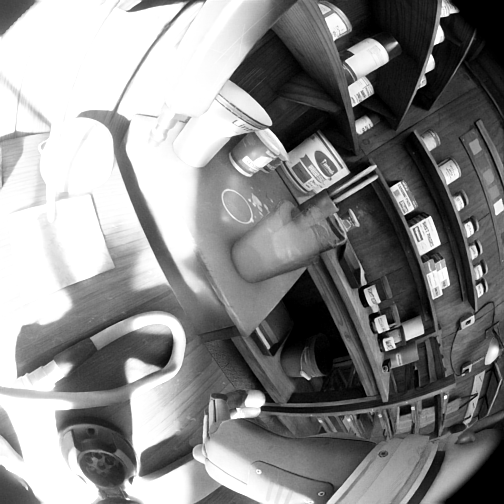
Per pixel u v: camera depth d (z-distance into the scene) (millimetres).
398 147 726
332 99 350
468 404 507
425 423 745
